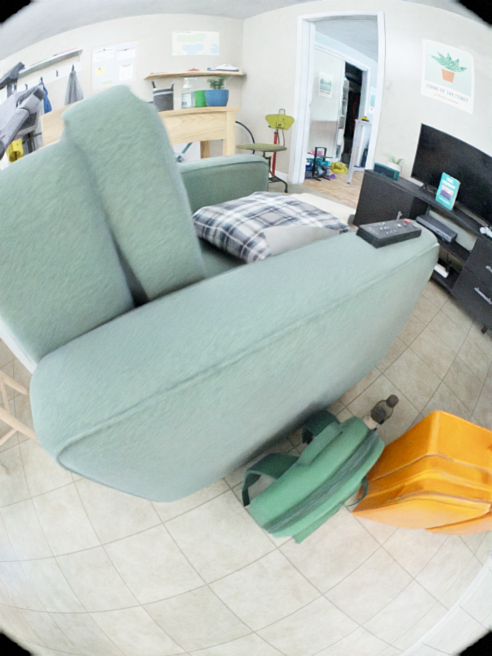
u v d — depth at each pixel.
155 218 0.234
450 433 0.370
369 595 0.349
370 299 0.312
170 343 0.219
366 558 0.451
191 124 0.740
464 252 1.100
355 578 0.408
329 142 2.978
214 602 0.377
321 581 0.419
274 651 0.226
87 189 0.164
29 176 0.117
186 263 0.296
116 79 1.333
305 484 0.329
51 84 0.934
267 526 0.349
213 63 1.677
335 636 0.247
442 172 0.988
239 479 0.653
